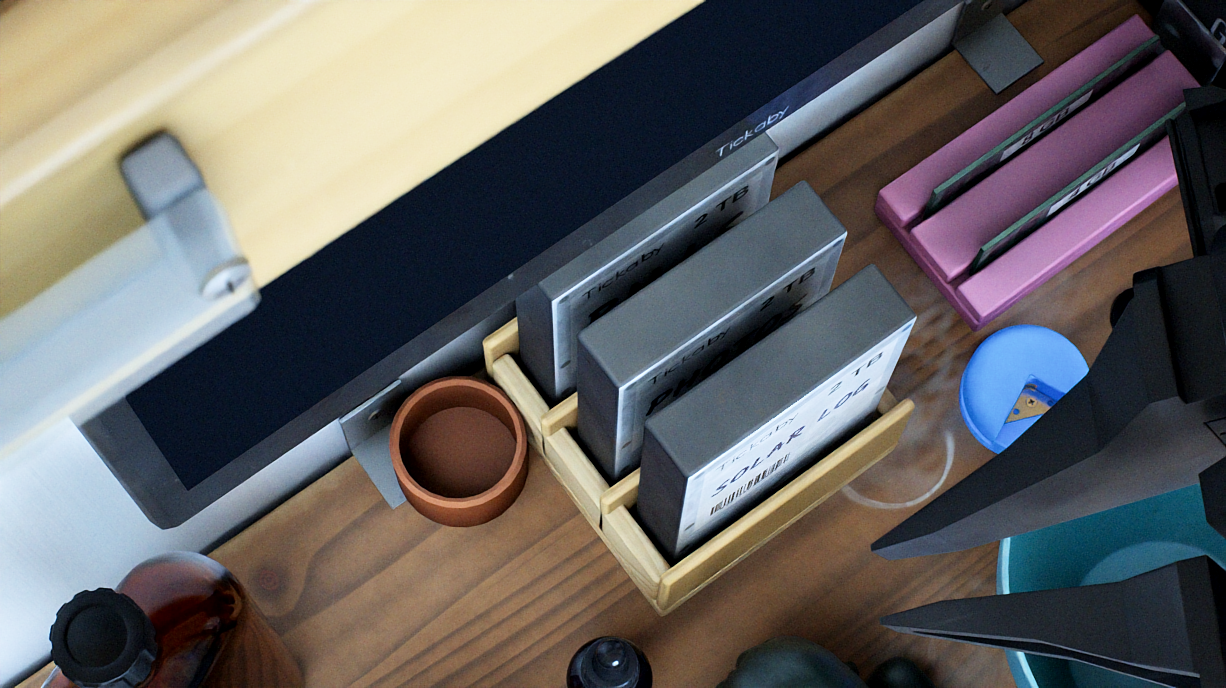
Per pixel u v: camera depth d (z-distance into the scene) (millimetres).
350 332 532
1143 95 897
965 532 425
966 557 847
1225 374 382
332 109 132
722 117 579
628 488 793
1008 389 846
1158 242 897
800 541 849
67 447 672
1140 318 387
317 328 515
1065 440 405
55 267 125
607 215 589
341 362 547
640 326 709
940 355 877
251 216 138
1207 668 361
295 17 120
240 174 132
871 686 794
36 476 675
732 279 716
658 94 532
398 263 514
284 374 526
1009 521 426
